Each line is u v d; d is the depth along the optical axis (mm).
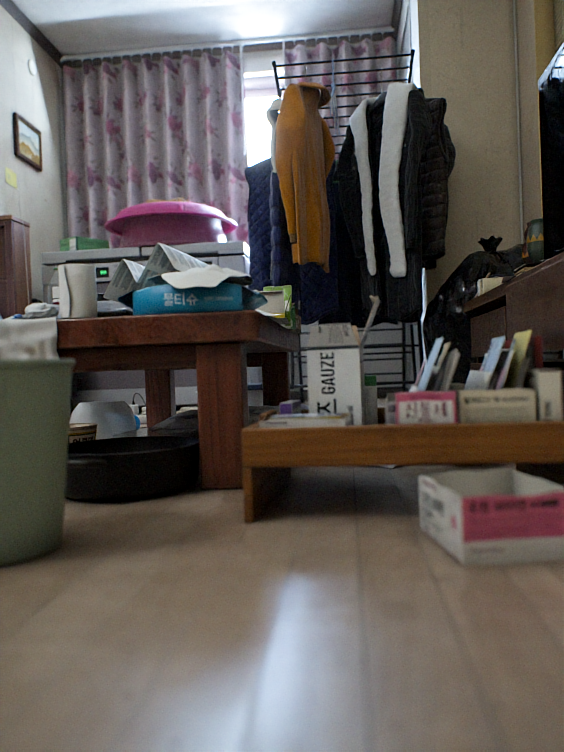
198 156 4216
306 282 3114
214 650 514
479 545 702
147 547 824
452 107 3026
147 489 1125
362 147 2762
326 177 2829
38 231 3914
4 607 627
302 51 4074
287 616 579
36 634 559
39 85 3992
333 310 3131
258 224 3155
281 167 2499
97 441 1347
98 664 497
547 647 496
